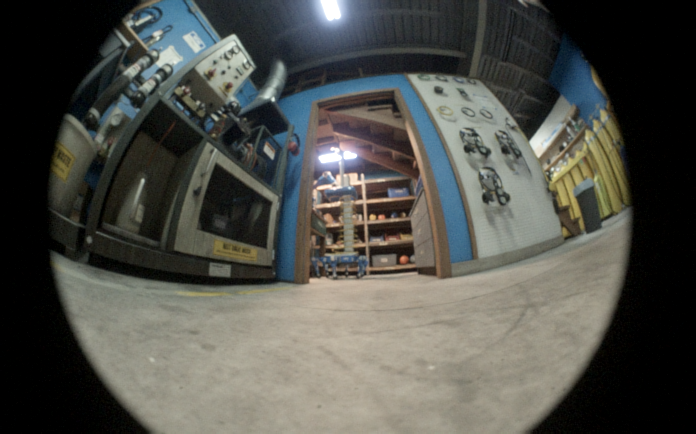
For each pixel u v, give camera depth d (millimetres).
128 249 208
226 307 286
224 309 268
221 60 490
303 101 1839
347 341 189
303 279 1105
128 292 117
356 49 1809
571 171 809
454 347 119
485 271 751
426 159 1148
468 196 996
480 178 920
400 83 1567
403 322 248
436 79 1493
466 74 1645
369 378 98
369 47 1756
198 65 371
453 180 1059
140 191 285
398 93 1479
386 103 3946
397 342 170
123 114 230
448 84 1421
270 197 1025
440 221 983
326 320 291
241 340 153
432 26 1154
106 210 200
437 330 181
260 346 149
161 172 495
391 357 133
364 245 2604
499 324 124
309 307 402
